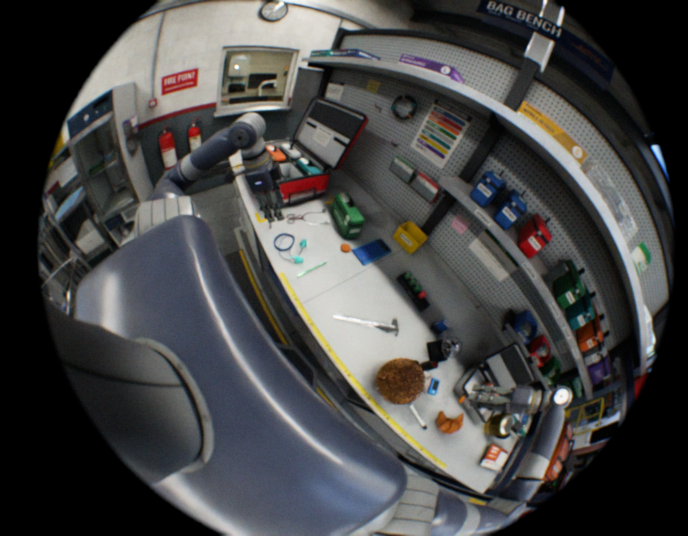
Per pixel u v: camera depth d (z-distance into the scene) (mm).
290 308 1236
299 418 60
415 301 690
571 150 197
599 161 172
